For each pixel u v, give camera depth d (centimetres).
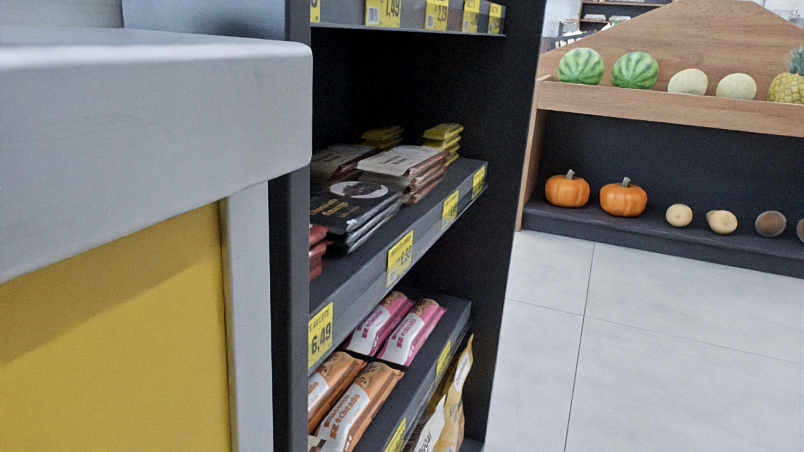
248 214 18.1
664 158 270.7
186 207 12.8
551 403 141.2
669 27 255.2
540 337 171.8
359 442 63.9
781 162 253.6
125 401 15.0
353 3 37.2
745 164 259.0
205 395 18.3
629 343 171.8
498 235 94.3
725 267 236.9
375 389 66.9
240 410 19.8
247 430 20.5
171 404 16.8
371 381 67.7
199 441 18.5
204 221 16.7
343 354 72.7
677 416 139.5
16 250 9.1
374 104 95.4
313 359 40.5
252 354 19.9
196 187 12.9
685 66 257.5
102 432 14.4
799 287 221.6
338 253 49.3
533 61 84.0
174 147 12.0
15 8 15.6
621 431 132.7
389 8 42.3
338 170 68.1
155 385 16.0
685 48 255.4
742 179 261.3
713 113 218.7
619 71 244.0
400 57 91.3
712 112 218.7
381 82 93.8
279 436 27.0
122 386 14.8
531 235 259.2
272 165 15.7
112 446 14.8
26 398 12.2
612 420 136.4
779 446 131.3
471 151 91.7
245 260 18.4
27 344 12.0
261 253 19.3
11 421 11.9
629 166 277.6
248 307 19.1
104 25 18.3
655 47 259.6
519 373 152.8
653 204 278.8
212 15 21.5
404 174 64.4
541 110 260.1
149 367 15.6
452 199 71.7
